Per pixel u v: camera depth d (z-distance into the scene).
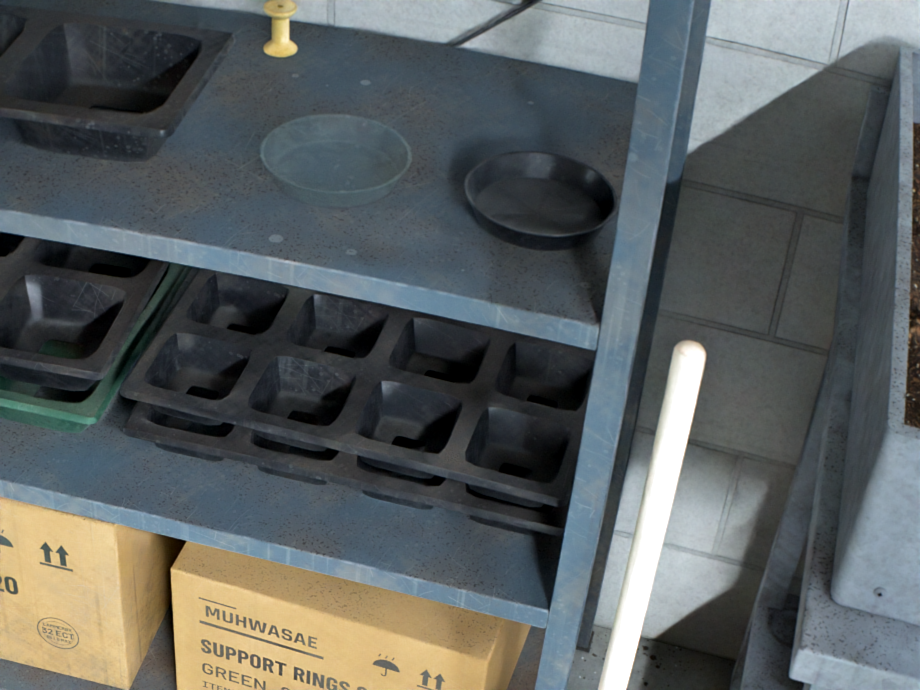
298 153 1.754
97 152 1.744
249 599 2.104
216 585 2.110
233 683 2.242
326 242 1.644
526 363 2.015
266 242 1.647
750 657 2.233
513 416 1.920
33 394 2.119
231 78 1.864
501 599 1.869
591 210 1.670
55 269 2.082
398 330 2.019
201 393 2.074
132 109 1.821
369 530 1.944
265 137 1.777
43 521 2.129
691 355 1.096
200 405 1.938
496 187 1.698
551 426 1.908
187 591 2.142
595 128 1.782
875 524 1.296
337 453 1.957
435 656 2.039
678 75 1.320
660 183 1.405
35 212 1.696
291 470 1.946
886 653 1.341
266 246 1.642
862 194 1.787
